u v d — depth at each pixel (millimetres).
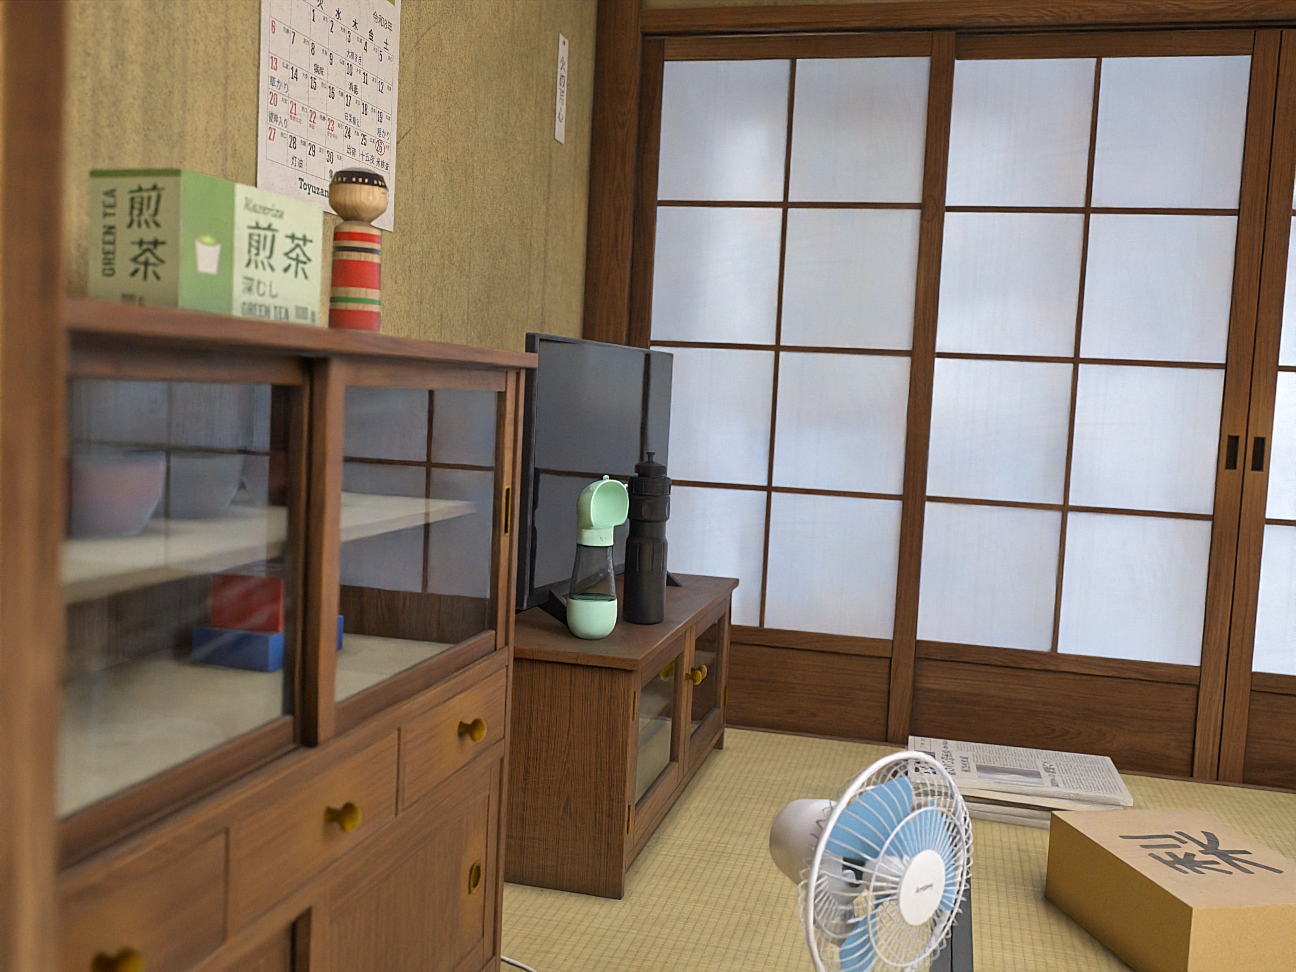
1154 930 1656
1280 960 1609
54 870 501
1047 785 2288
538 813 1870
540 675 1856
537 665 1856
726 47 2785
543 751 1862
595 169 2847
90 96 1227
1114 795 2248
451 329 2135
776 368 2805
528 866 1880
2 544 473
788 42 2751
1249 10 2496
